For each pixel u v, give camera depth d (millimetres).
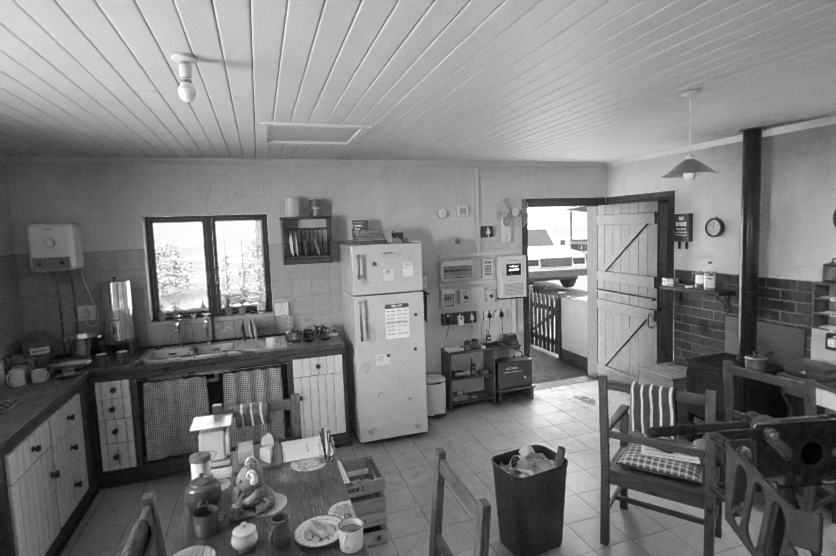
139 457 3684
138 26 1516
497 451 3981
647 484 2631
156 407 3663
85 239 3954
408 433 4261
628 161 5163
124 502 3411
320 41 1687
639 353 4970
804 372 3217
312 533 1776
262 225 4480
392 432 4213
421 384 4266
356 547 1670
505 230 5102
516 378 5079
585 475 3555
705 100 2733
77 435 3237
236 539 1678
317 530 1757
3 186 3707
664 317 5049
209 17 1471
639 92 2512
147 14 1438
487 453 3952
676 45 1851
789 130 3599
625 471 2714
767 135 3757
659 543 2780
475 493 3367
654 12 1555
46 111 2473
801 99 2791
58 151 3596
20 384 3197
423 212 4852
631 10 1526
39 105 2359
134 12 1421
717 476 2669
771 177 3759
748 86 2470
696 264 4454
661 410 2500
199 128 2991
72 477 3110
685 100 2715
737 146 4008
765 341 3856
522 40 1745
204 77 2027
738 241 4051
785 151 3649
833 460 1537
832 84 2490
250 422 2515
